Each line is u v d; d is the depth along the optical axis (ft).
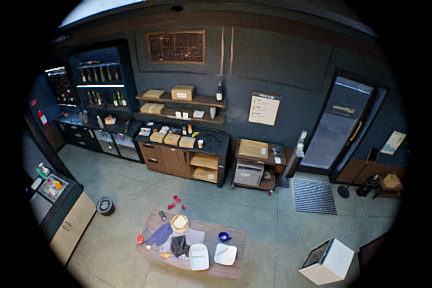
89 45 7.344
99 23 6.423
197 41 6.614
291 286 5.816
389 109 6.057
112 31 3.432
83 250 6.392
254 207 9.272
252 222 8.562
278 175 11.000
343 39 2.565
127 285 5.592
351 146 8.566
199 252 5.242
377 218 7.889
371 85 6.254
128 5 1.782
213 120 8.373
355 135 8.250
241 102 8.200
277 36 5.798
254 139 9.509
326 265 4.813
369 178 8.581
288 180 10.716
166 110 9.022
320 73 6.279
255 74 7.118
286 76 6.820
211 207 9.240
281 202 9.489
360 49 2.550
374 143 7.570
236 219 8.705
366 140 7.628
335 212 8.696
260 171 9.271
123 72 7.410
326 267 4.766
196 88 8.200
